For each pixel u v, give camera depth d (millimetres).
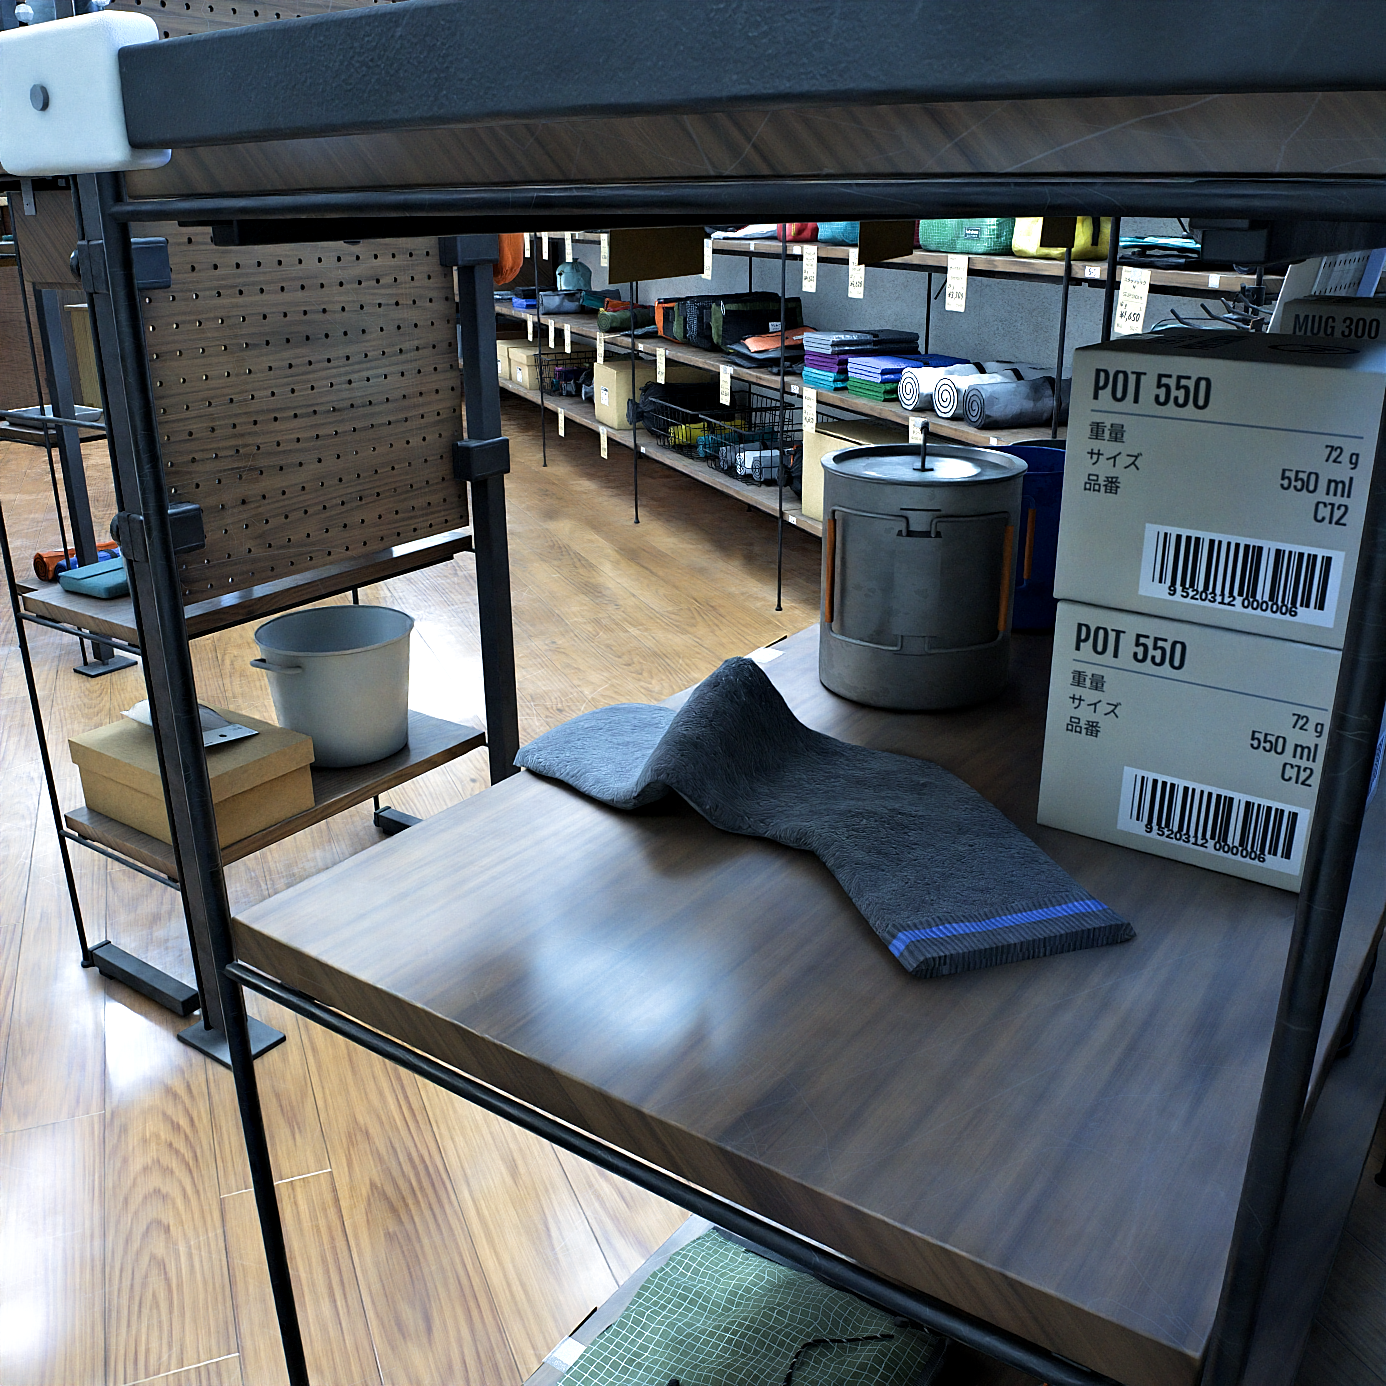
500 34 223
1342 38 152
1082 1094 362
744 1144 344
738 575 3123
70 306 2543
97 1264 1097
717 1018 398
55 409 2354
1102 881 475
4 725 2264
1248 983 411
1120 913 454
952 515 596
